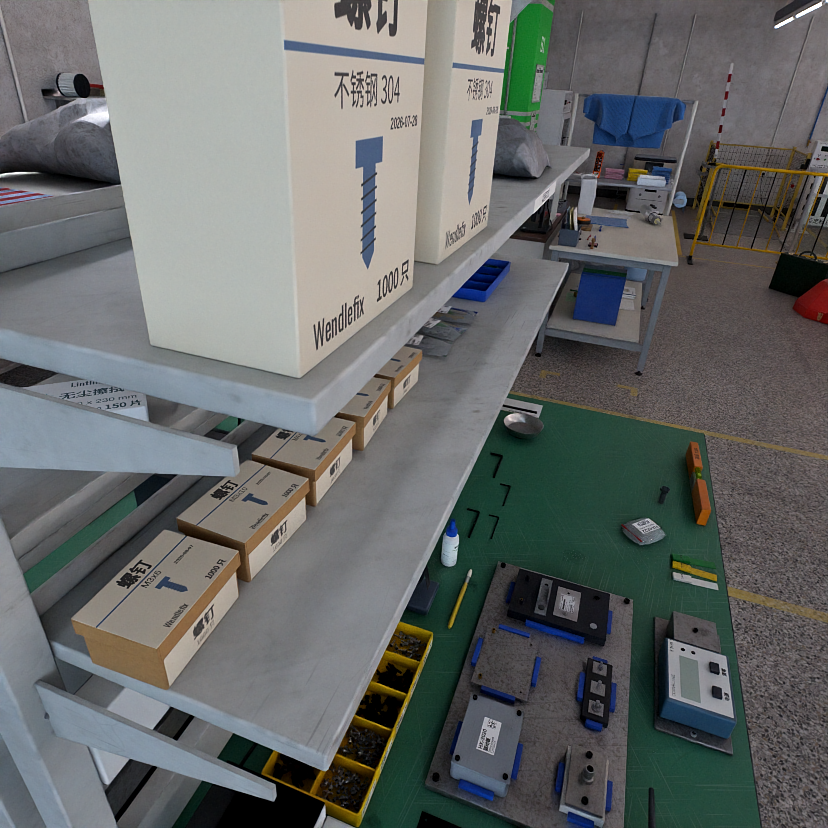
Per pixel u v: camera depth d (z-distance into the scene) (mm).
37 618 453
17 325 326
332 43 248
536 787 805
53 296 367
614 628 1048
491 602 1087
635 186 4800
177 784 724
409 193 371
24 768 508
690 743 883
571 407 1783
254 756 835
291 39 220
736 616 2112
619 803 793
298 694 445
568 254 3658
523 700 912
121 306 358
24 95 3497
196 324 292
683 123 9103
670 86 8950
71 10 3660
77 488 644
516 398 1816
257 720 425
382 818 773
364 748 840
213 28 223
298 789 771
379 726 855
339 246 294
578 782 791
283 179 241
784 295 5548
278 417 278
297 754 416
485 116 506
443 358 989
